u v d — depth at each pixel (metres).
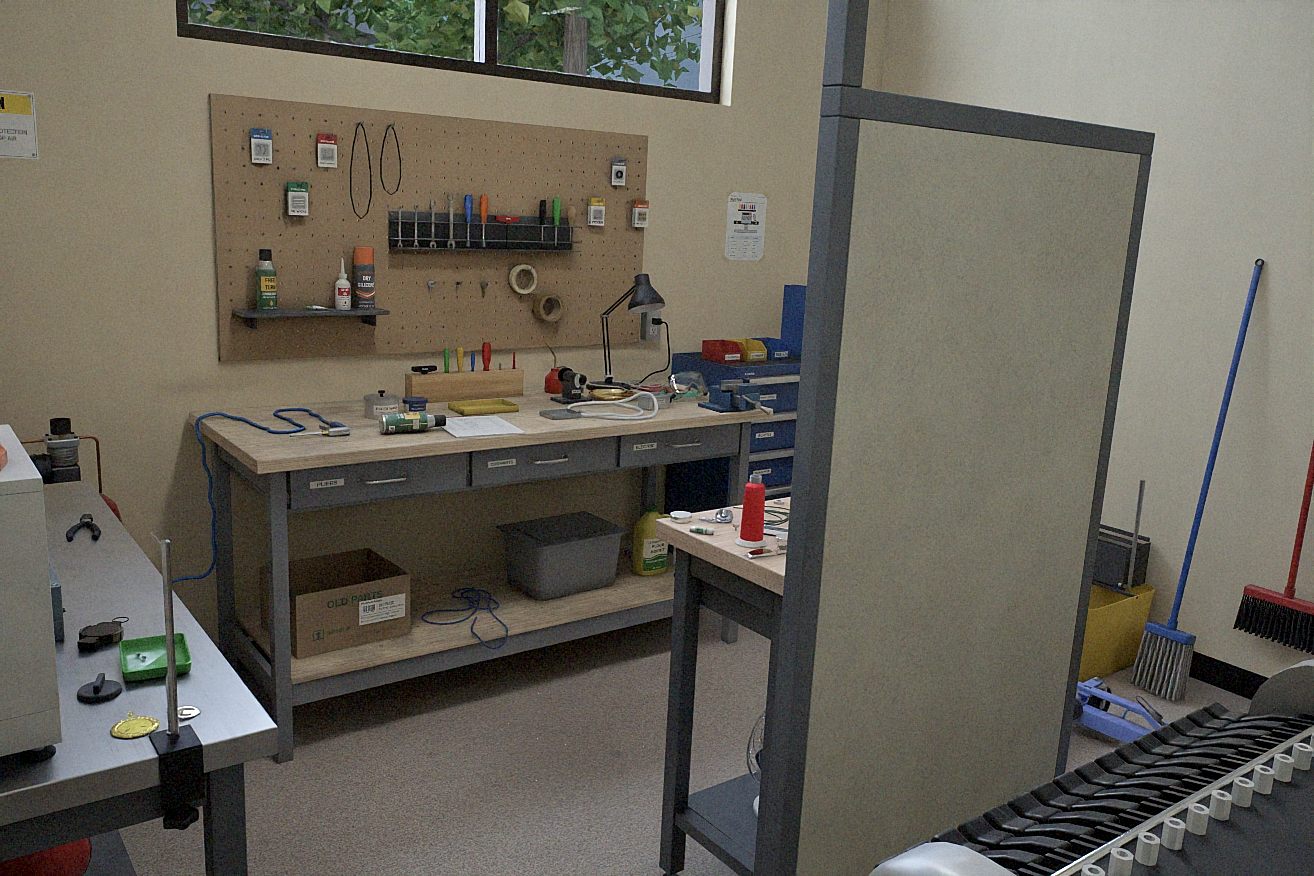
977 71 4.381
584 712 3.381
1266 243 3.541
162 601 1.779
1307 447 3.495
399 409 3.457
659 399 3.664
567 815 2.809
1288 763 0.351
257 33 3.260
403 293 3.610
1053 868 0.334
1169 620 3.691
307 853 2.595
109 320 3.109
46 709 1.260
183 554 3.367
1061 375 2.331
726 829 2.430
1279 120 3.476
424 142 3.549
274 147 3.267
